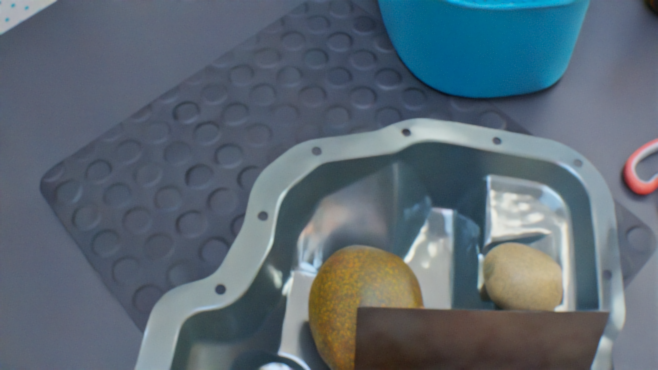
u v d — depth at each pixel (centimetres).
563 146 45.1
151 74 61.8
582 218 43.0
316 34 61.9
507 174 46.1
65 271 50.8
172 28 65.0
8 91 62.6
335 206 46.6
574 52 57.9
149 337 37.1
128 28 65.7
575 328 32.7
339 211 46.6
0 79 63.7
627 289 44.5
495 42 49.7
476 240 44.8
